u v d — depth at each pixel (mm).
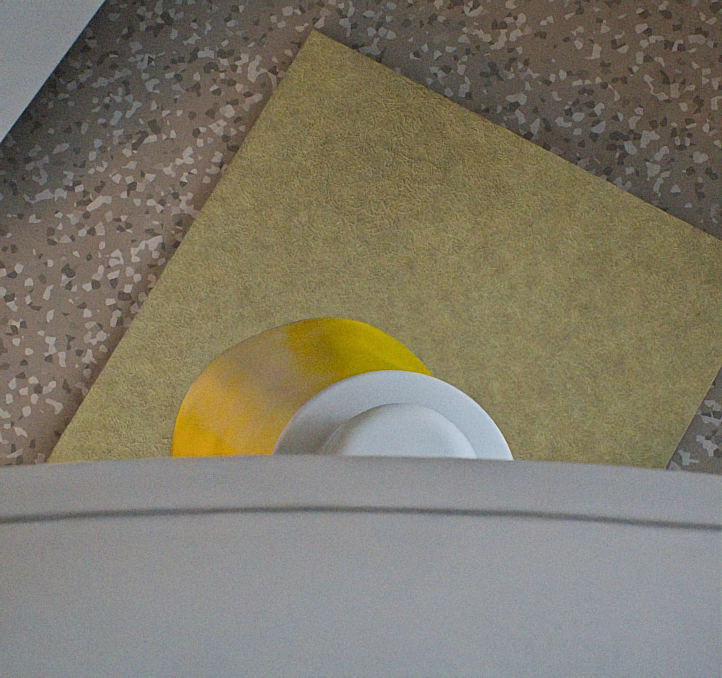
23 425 561
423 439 234
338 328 321
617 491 98
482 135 566
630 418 543
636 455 541
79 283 570
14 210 577
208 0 588
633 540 94
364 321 556
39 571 92
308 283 560
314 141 570
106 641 90
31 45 548
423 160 566
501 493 97
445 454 234
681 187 563
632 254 554
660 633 90
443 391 251
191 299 561
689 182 563
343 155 568
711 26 574
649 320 550
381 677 89
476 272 557
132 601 91
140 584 91
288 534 93
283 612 90
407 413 235
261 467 100
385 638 90
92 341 565
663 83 571
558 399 546
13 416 562
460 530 94
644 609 91
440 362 551
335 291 559
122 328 566
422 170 565
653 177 564
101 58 586
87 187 577
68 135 581
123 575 92
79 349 565
